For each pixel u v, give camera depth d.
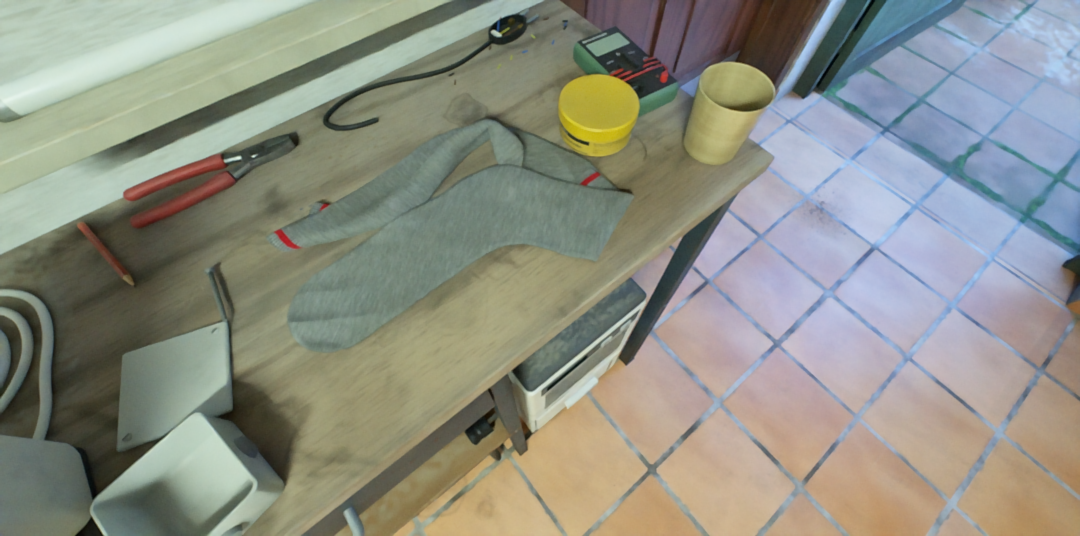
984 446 1.164
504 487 1.106
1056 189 1.588
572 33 0.628
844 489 1.111
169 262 0.442
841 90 1.832
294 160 0.509
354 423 0.370
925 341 1.304
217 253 0.448
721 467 1.133
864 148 1.677
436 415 0.373
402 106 0.553
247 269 0.439
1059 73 1.898
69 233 0.457
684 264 0.734
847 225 1.503
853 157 1.654
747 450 1.153
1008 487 1.117
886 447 1.160
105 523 0.300
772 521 1.077
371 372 0.391
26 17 0.356
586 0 0.979
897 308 1.354
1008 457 1.151
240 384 0.384
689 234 0.677
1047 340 1.309
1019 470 1.136
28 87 0.368
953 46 1.981
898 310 1.351
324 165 0.505
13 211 0.439
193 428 0.340
